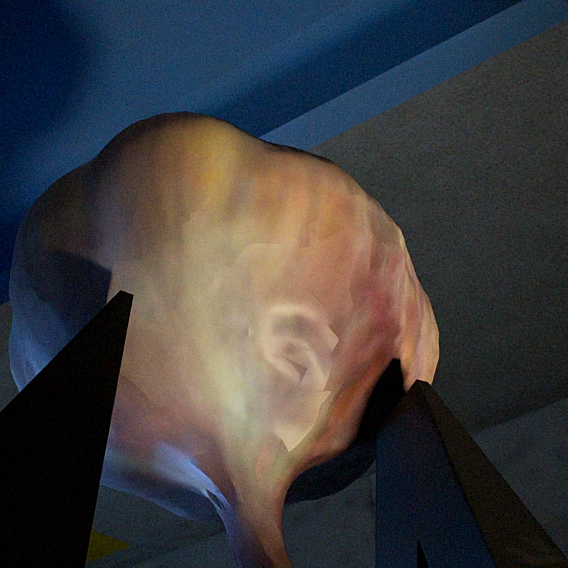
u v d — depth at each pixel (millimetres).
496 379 2138
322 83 324
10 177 370
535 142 1635
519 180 1698
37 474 112
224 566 2547
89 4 317
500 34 302
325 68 326
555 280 1901
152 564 2678
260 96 336
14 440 114
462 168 1670
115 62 334
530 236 1804
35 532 106
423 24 311
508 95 1558
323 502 2453
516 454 2222
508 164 1668
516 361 2092
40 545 105
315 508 2459
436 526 140
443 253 1827
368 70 316
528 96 1562
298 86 329
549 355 2082
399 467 150
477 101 1564
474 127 1604
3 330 1930
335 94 319
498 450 2249
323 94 322
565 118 1599
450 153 1643
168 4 318
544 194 1726
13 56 330
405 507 147
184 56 334
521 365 2104
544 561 132
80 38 326
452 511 138
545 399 2206
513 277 1888
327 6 322
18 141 358
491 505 137
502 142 1631
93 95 344
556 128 1614
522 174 1687
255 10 322
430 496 143
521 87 1547
